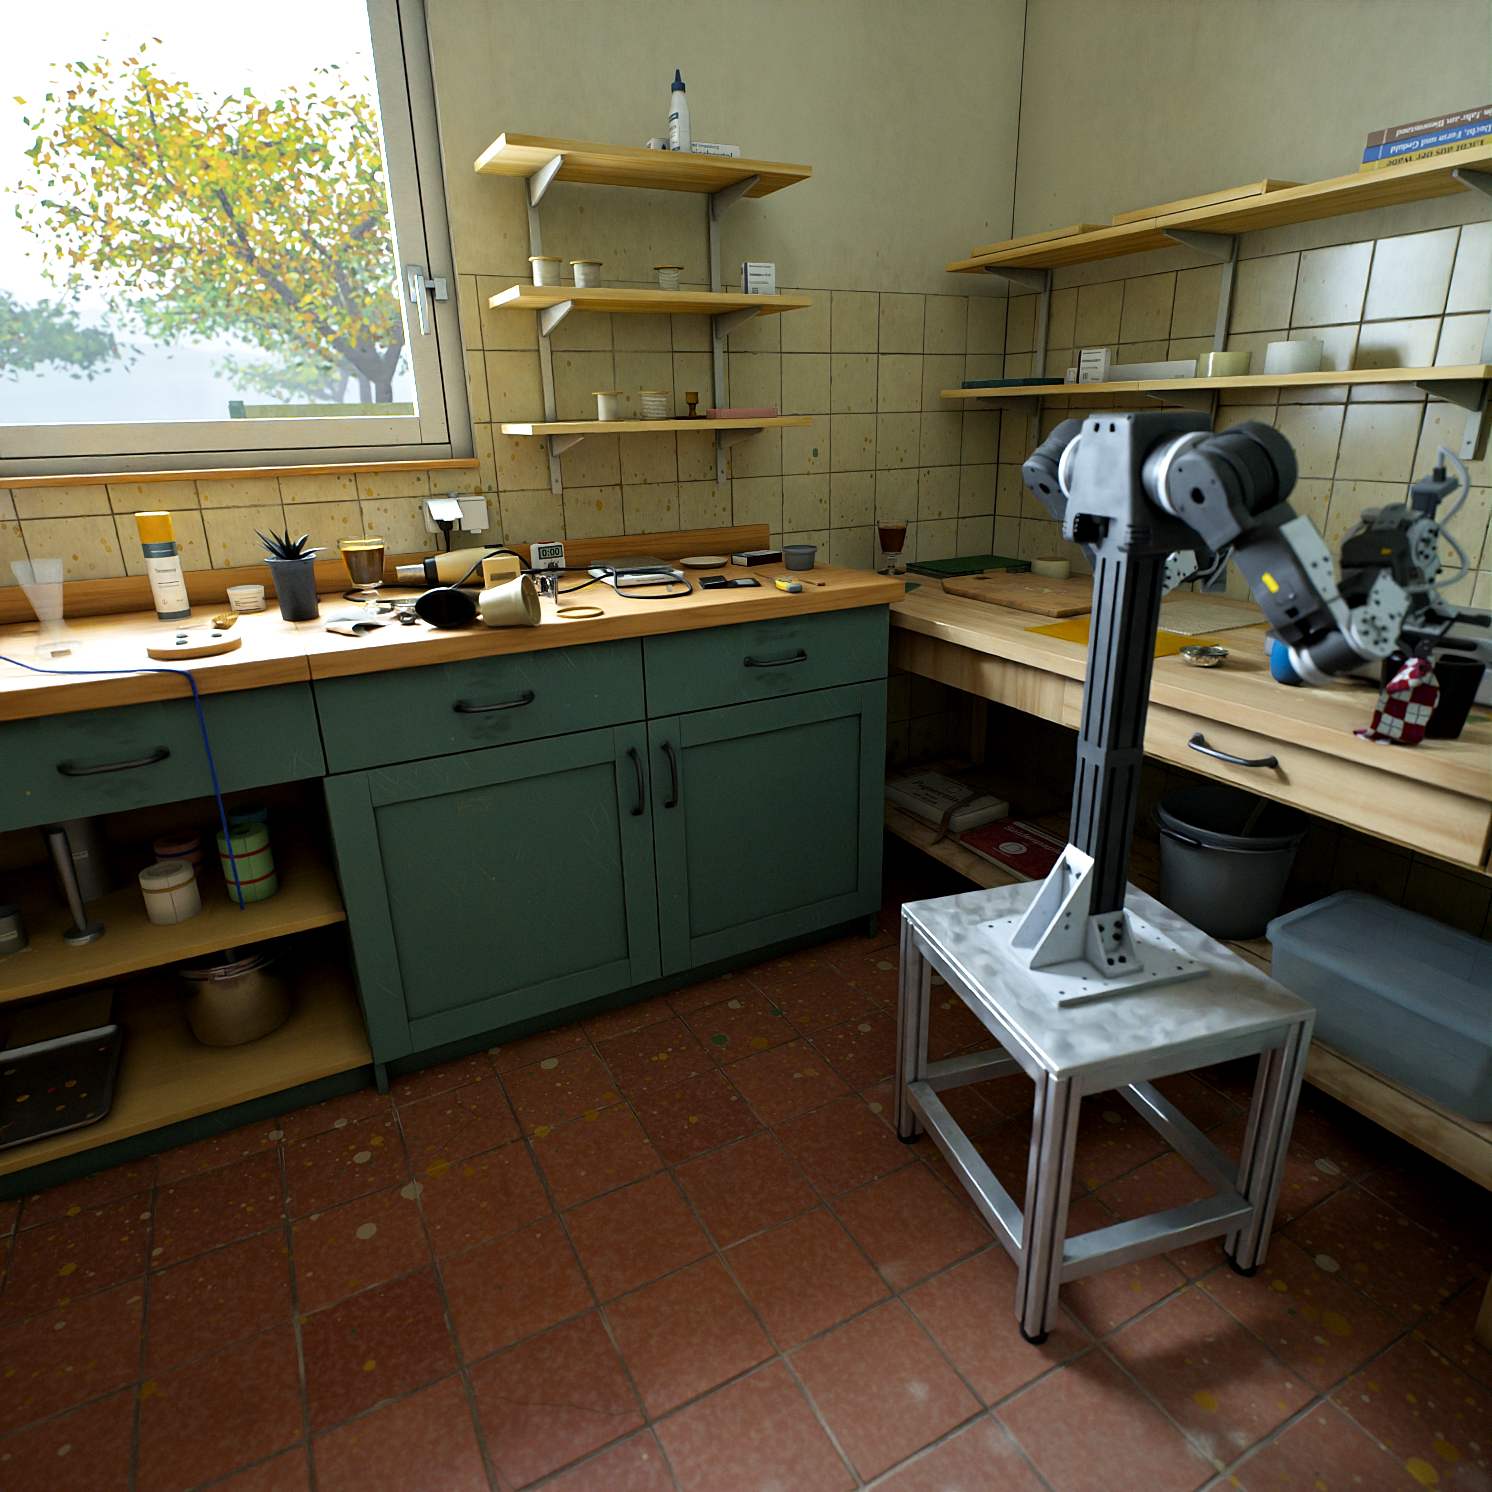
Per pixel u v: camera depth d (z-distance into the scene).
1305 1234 1.504
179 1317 1.409
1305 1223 1.524
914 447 2.715
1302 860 2.224
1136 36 2.236
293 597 1.769
